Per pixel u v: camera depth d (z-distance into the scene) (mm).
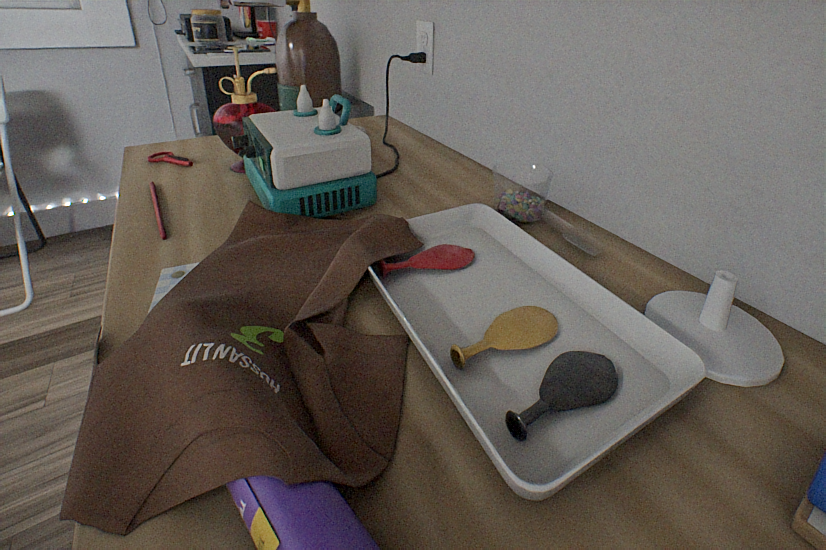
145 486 270
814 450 314
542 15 648
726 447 313
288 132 597
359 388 342
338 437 294
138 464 281
